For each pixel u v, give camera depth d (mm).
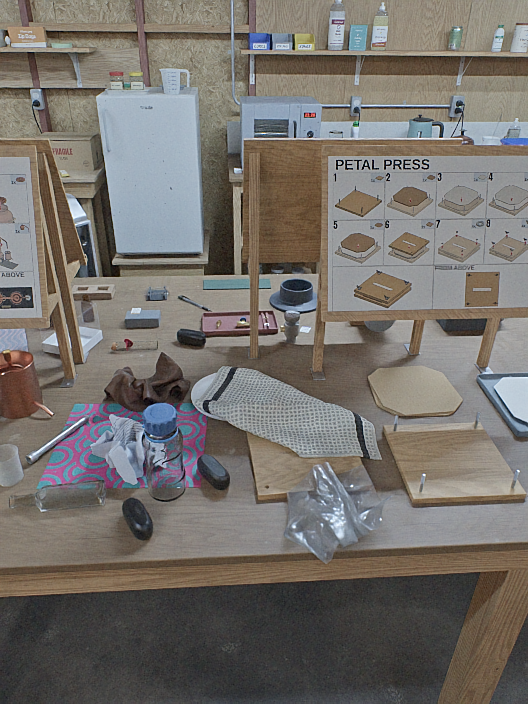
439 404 1169
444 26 3076
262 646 1622
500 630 1037
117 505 926
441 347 1393
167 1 3002
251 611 1718
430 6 3022
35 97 3076
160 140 2783
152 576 866
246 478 984
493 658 1086
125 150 2796
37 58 3024
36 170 1001
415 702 1493
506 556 900
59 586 863
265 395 1174
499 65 3199
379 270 1071
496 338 1436
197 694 1504
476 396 1210
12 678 1535
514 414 1135
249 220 1238
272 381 1210
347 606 1737
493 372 1295
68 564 825
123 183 2880
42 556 836
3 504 925
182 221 3006
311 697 1501
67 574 850
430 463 1006
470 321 1454
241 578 883
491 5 3039
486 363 1302
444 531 886
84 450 1042
